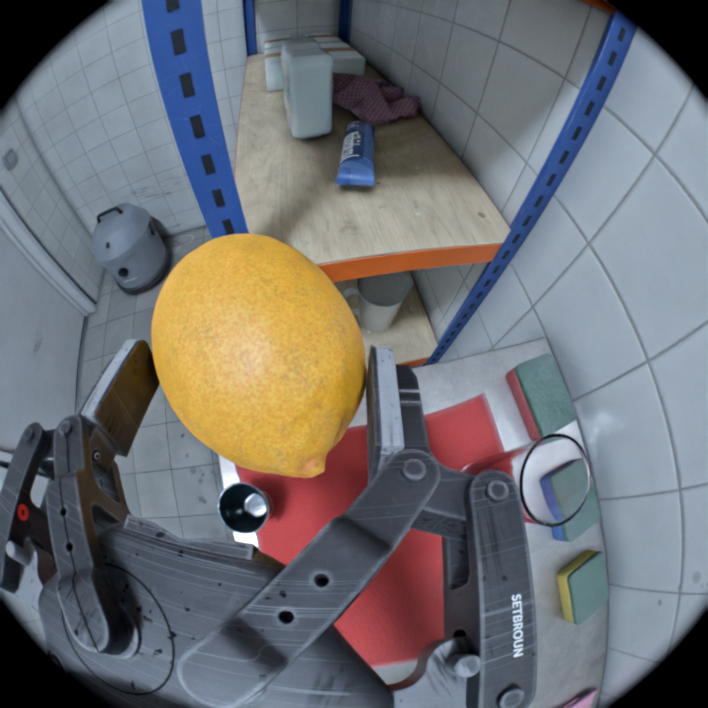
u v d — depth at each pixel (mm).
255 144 475
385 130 511
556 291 368
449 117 476
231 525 248
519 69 262
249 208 405
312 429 87
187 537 1010
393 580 283
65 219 1020
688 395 180
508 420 360
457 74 390
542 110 269
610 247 257
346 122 518
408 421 81
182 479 1102
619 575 247
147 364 99
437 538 303
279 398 82
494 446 345
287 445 85
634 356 254
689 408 179
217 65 792
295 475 95
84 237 1225
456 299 671
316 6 644
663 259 190
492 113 362
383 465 71
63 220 1003
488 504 59
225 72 839
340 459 332
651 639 130
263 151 465
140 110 827
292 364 83
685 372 184
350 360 95
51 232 914
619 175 208
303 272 97
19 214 653
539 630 247
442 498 65
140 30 463
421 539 302
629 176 196
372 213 410
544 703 177
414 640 250
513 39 233
